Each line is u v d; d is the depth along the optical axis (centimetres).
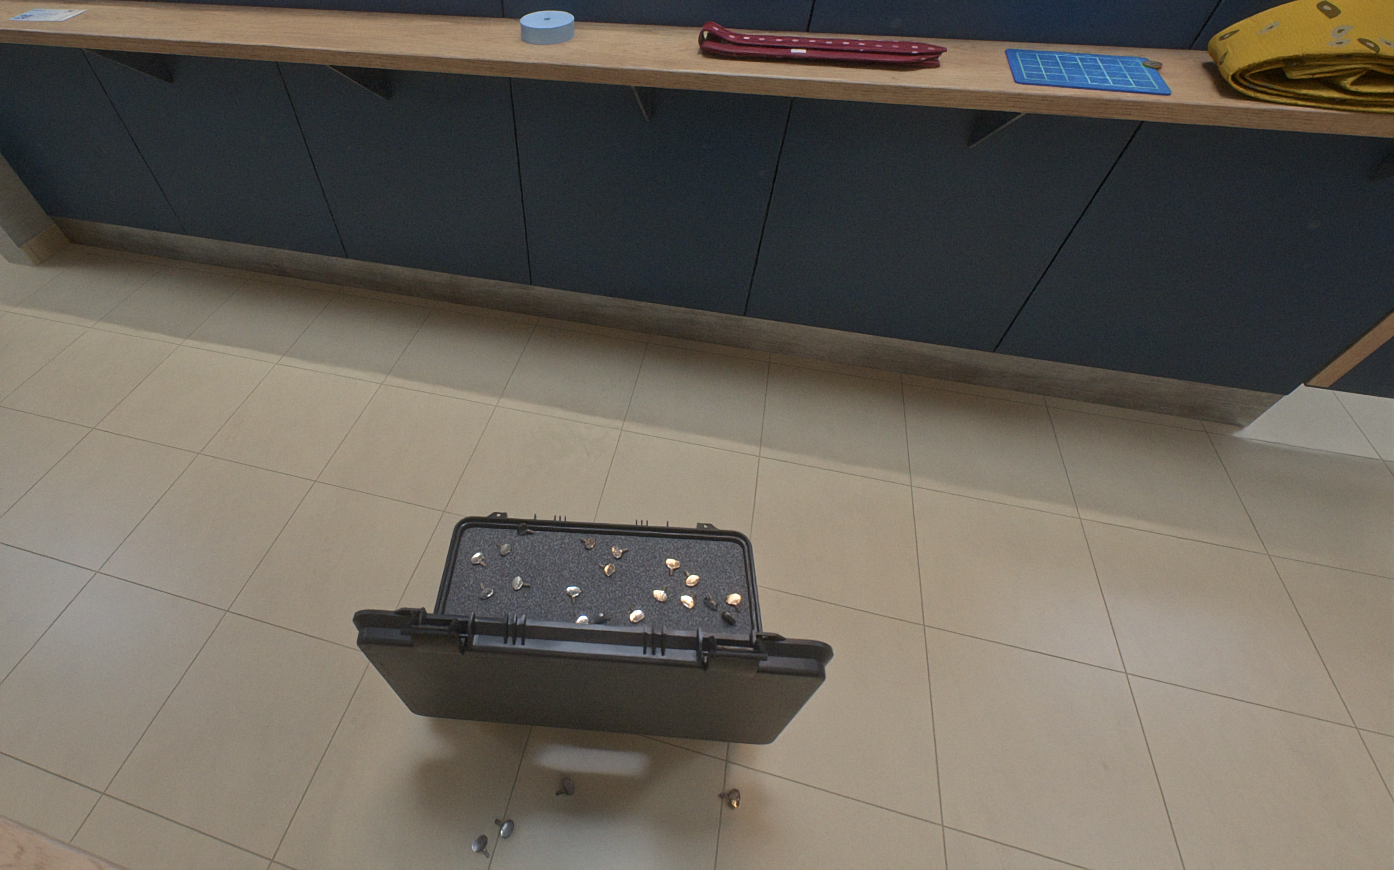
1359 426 129.1
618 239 139.1
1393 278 102.4
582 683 66.4
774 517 120.2
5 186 179.1
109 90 148.8
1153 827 85.0
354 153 142.2
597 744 94.7
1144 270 112.4
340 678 103.0
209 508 127.1
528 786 91.3
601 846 86.1
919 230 118.6
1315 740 91.1
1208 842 83.6
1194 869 81.8
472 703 76.0
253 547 120.5
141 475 133.7
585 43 100.8
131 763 95.6
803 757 92.4
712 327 150.5
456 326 162.9
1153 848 83.4
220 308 172.4
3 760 96.7
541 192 135.8
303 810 90.5
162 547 121.4
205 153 154.7
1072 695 96.6
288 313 169.6
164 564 118.8
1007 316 126.4
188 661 106.0
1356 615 103.1
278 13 119.1
